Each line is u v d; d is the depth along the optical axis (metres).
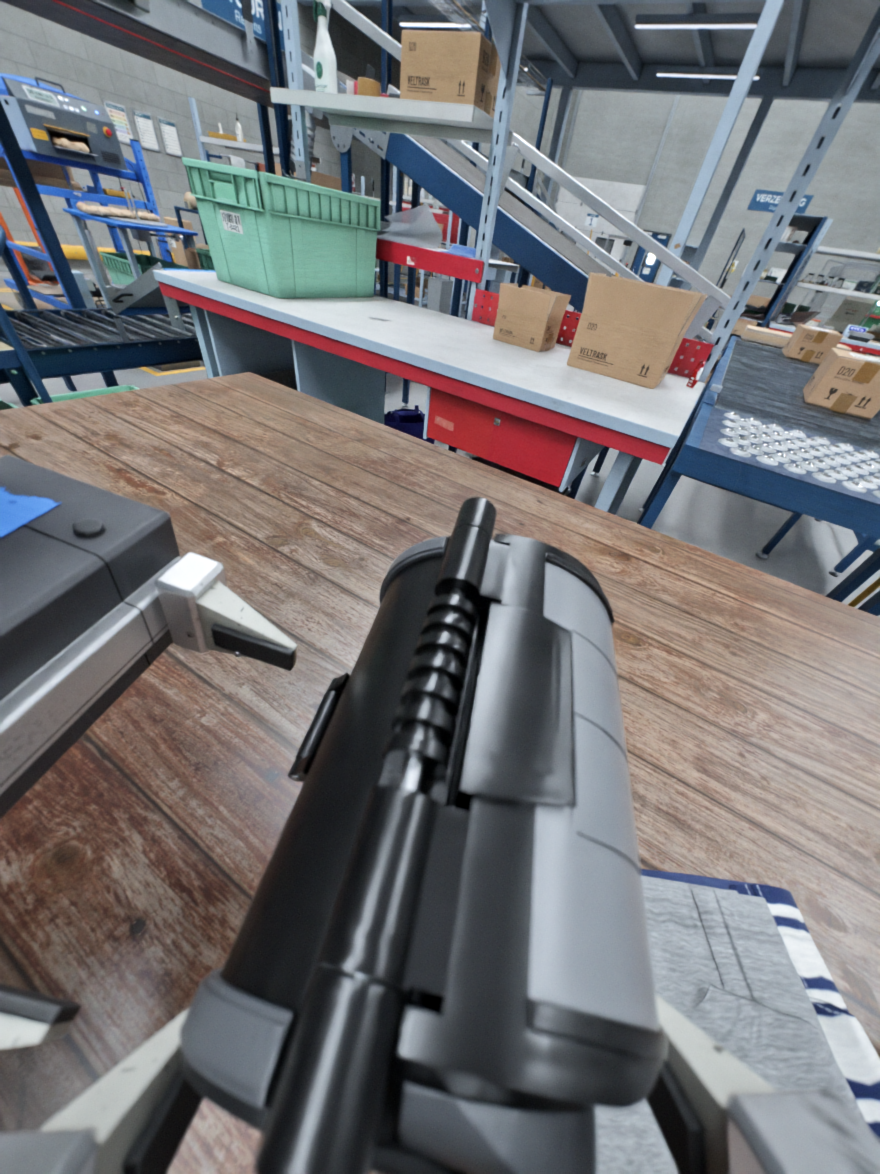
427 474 0.559
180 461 0.489
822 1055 0.166
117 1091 0.055
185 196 4.644
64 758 0.230
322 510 0.455
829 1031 0.181
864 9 4.670
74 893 0.188
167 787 0.226
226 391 0.680
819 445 1.068
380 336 1.248
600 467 2.875
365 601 0.357
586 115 12.471
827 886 0.237
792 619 0.428
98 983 0.169
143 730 0.247
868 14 4.737
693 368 1.423
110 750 0.236
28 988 0.166
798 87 6.119
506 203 2.035
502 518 0.499
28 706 0.087
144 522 0.109
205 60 1.876
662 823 0.250
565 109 7.470
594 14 5.675
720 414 1.175
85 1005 0.164
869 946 0.218
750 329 2.768
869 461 1.010
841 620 0.440
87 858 0.198
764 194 11.503
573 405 1.000
